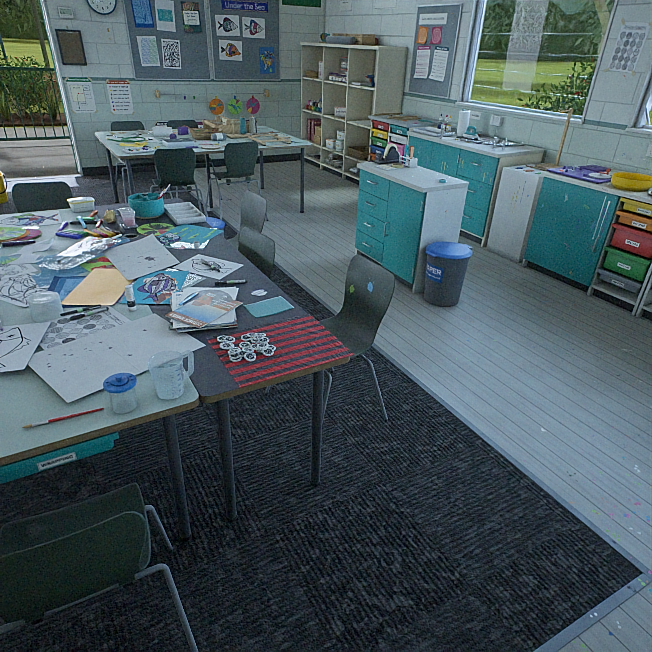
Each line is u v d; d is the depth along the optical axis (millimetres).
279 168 6973
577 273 3706
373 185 3737
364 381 2668
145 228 2727
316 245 4417
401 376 2720
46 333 1750
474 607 1625
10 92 9003
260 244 2524
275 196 5739
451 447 2255
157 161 4116
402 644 1519
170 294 2049
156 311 1927
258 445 2223
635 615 1631
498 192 4227
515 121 4561
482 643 1532
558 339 3126
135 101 6110
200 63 6265
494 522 1912
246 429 2311
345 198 5768
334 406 2477
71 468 2077
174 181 4271
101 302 1965
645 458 2246
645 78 3585
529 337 3135
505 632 1563
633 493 2067
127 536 1094
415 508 1954
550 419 2451
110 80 5895
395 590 1663
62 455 1348
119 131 5071
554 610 1630
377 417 2416
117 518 1030
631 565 1783
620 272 3460
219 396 1501
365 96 6194
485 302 3543
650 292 3343
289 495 1987
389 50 5449
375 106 5659
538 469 2159
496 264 4167
